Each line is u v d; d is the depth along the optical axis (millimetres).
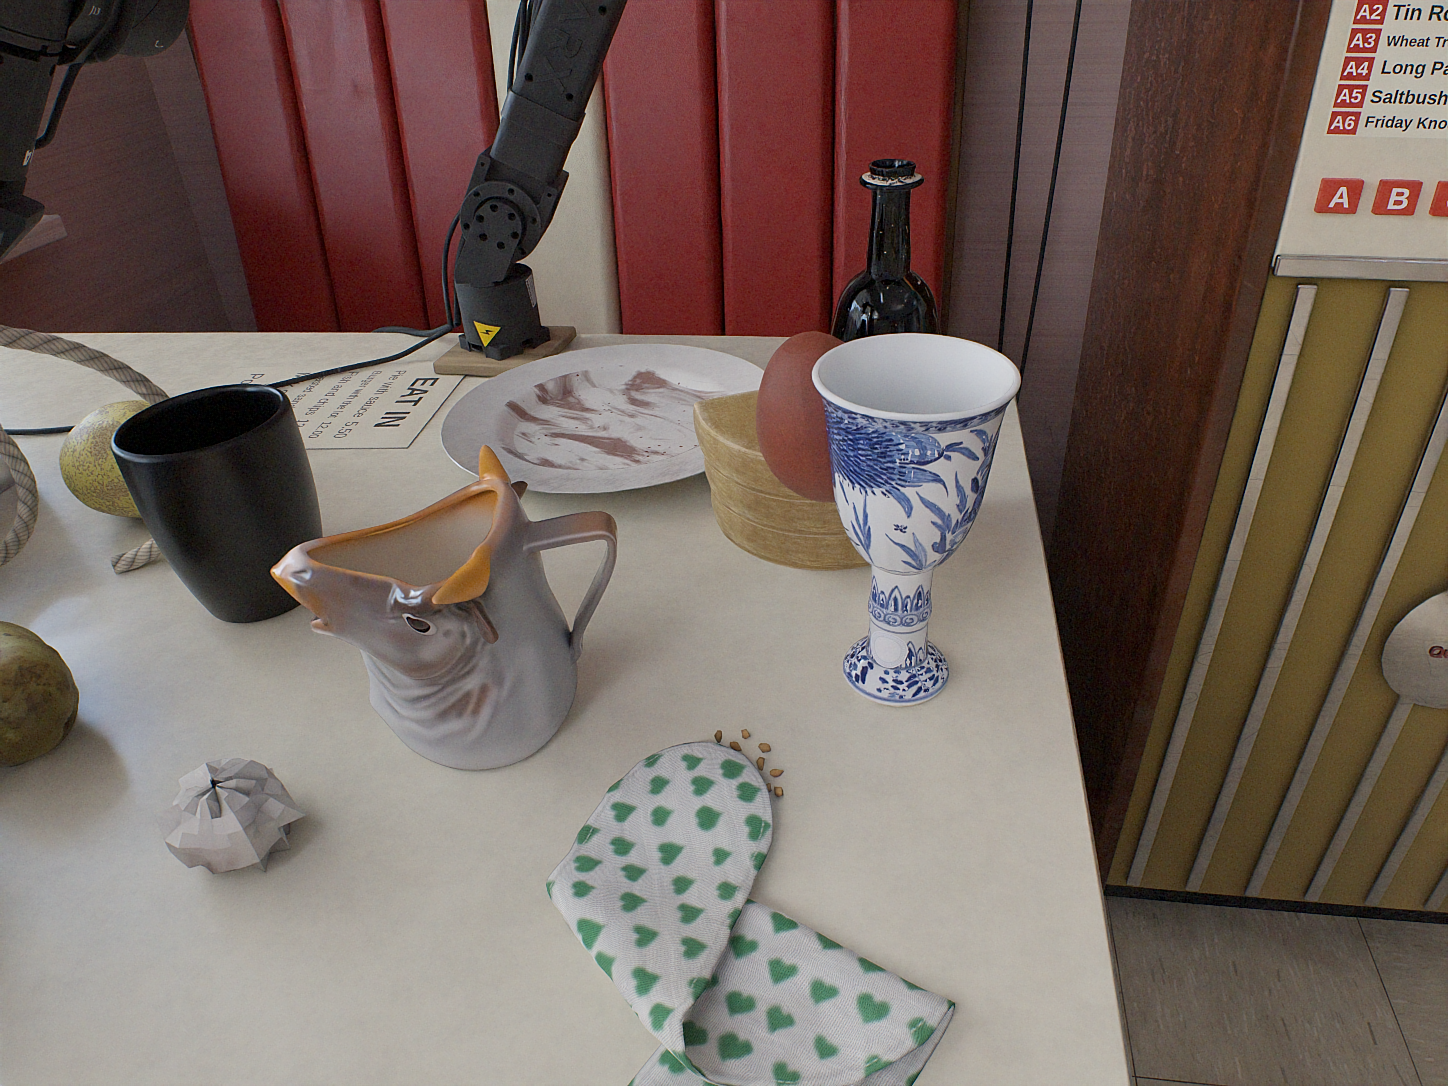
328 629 370
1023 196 1254
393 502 578
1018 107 1195
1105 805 1028
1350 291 687
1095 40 1137
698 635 453
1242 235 690
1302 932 1092
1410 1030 981
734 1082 266
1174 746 947
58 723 391
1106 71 1153
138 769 394
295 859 351
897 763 378
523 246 692
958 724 394
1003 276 1318
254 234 1357
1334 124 625
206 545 439
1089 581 1188
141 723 419
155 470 415
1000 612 456
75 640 474
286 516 456
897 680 403
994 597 466
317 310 1394
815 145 1169
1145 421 953
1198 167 804
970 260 1314
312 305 1392
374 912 330
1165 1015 1020
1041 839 342
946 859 337
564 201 1257
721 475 478
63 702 393
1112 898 1151
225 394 479
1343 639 852
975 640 439
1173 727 937
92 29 401
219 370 786
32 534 569
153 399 488
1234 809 991
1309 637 858
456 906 331
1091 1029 281
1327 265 671
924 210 1180
